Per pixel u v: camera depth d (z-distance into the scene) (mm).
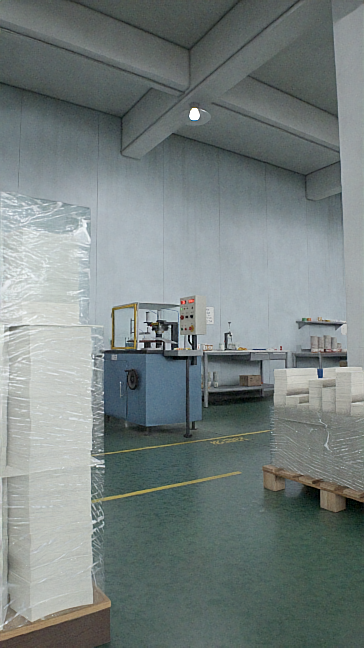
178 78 5105
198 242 7487
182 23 4769
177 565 1709
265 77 5771
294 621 1328
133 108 6469
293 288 8710
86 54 4558
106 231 6561
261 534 2000
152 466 3221
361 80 3195
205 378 6557
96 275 6437
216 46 4756
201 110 5350
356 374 2358
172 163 7282
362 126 3185
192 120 5499
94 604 1224
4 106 5819
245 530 2048
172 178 7265
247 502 2436
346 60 3309
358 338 3178
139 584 1563
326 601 1435
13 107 5885
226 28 4611
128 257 6740
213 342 7546
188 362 4367
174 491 2640
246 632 1279
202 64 4976
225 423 5125
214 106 5610
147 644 1226
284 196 8720
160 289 7023
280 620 1336
